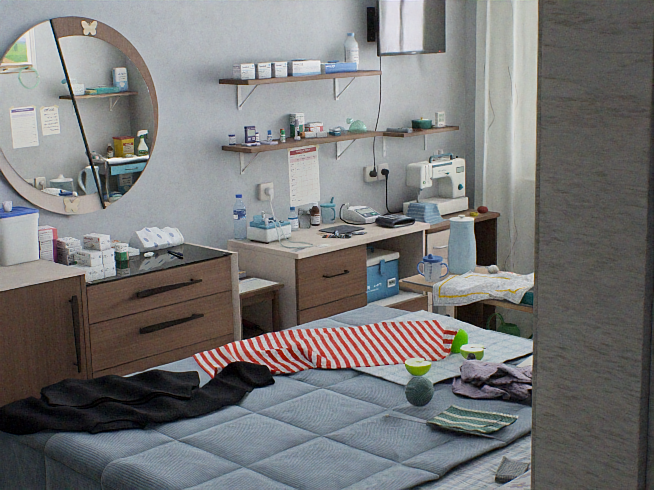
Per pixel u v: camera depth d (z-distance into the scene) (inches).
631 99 35.65
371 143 230.37
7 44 168.64
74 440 111.28
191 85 194.80
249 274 201.29
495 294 152.70
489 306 239.76
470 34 247.03
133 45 185.02
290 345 141.29
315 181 219.98
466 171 254.17
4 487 120.70
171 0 189.37
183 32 192.06
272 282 192.85
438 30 234.00
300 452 107.09
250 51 203.52
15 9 168.84
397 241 221.25
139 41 185.77
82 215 182.17
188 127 195.53
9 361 153.86
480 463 104.99
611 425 38.22
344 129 224.02
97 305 163.17
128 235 189.29
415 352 136.71
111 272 166.22
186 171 196.48
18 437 116.90
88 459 107.71
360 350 137.85
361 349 138.28
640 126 35.57
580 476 39.52
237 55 201.43
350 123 225.06
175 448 108.83
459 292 157.10
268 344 142.58
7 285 152.58
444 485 100.25
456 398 121.18
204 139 198.46
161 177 192.71
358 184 229.14
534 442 41.06
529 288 150.57
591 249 37.65
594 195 37.22
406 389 118.20
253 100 205.58
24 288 154.07
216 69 198.35
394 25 223.92
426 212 225.77
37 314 156.09
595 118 36.71
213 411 118.85
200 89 196.35
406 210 231.25
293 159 214.87
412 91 237.56
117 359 167.03
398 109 235.06
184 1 191.36
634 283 36.66
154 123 189.15
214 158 200.69
